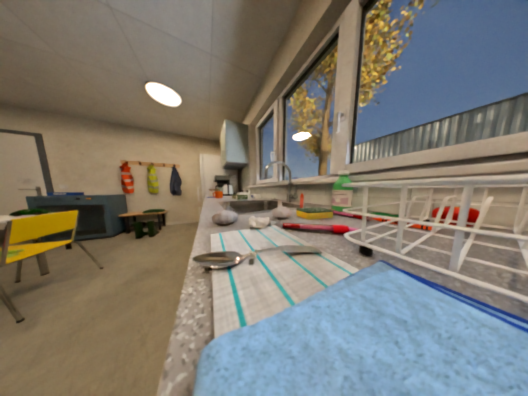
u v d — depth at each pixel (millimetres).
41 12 771
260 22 817
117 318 693
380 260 130
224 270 118
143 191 2306
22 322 672
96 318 693
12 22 816
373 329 62
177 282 963
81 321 677
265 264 127
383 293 83
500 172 240
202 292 96
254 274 112
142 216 2337
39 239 1023
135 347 565
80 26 837
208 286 102
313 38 703
